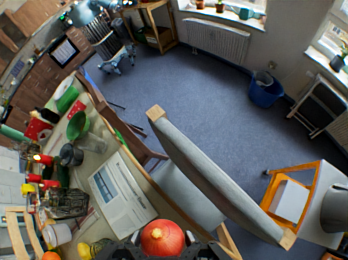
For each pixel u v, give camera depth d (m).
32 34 1.083
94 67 2.145
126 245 0.104
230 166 1.034
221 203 0.211
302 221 0.287
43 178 0.423
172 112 1.342
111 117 0.358
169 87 1.484
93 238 0.336
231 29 0.953
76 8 0.728
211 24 1.036
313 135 0.856
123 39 2.384
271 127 1.077
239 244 0.752
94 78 1.961
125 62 1.915
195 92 1.387
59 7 1.156
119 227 0.340
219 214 0.522
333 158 0.763
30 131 0.480
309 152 0.884
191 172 0.241
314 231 0.237
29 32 1.001
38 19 0.986
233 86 1.330
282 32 0.664
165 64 1.671
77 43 1.915
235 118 1.187
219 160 1.073
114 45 1.471
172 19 1.389
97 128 0.523
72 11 0.743
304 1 0.322
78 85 0.722
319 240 0.207
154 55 1.818
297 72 0.819
